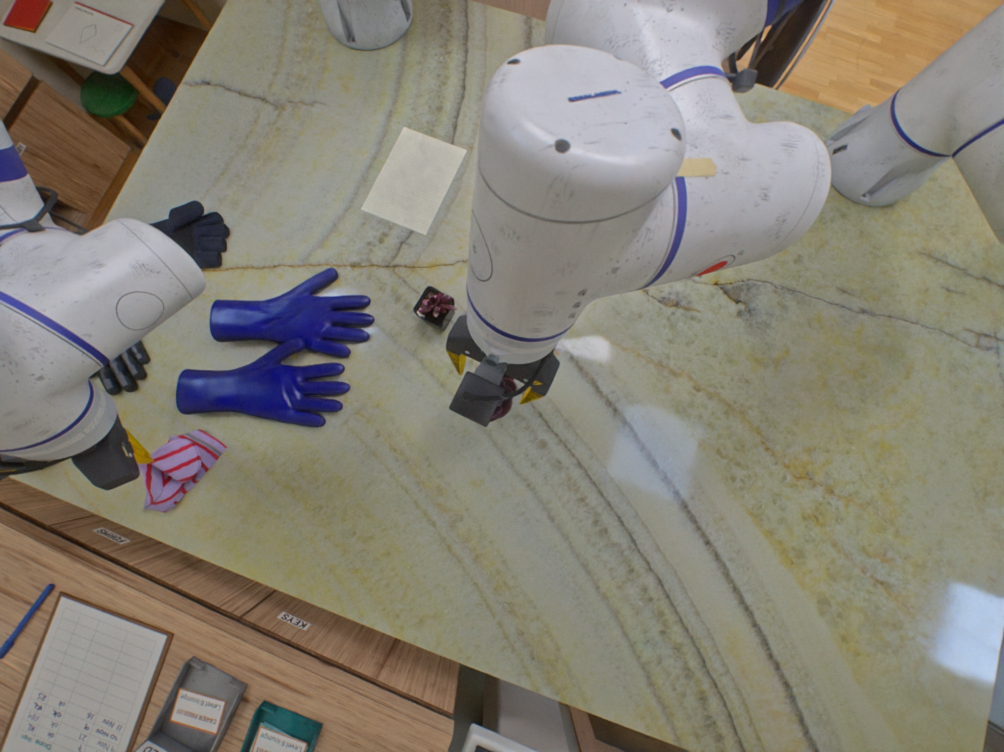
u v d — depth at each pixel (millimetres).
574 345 624
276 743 522
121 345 336
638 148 132
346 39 698
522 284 193
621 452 598
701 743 535
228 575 691
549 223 149
